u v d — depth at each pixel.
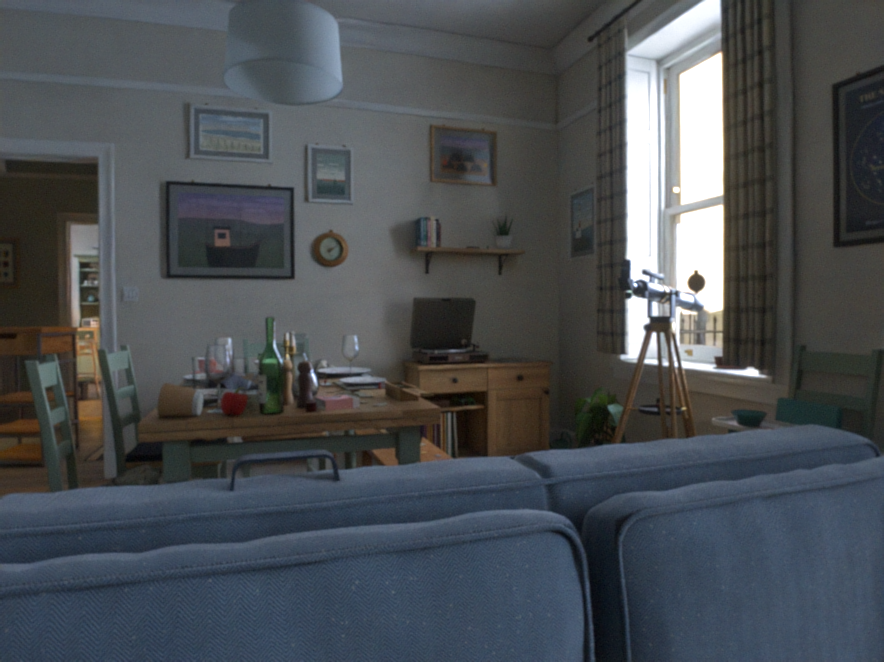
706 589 0.612
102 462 4.135
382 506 0.645
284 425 1.744
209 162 3.628
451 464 0.751
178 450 1.699
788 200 2.473
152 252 3.540
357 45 3.891
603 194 3.595
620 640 0.595
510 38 4.061
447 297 4.161
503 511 0.618
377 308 4.002
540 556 0.572
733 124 2.598
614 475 0.742
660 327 2.663
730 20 2.587
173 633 0.453
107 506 0.580
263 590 0.489
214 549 0.509
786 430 0.951
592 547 0.635
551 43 4.136
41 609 0.437
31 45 3.284
